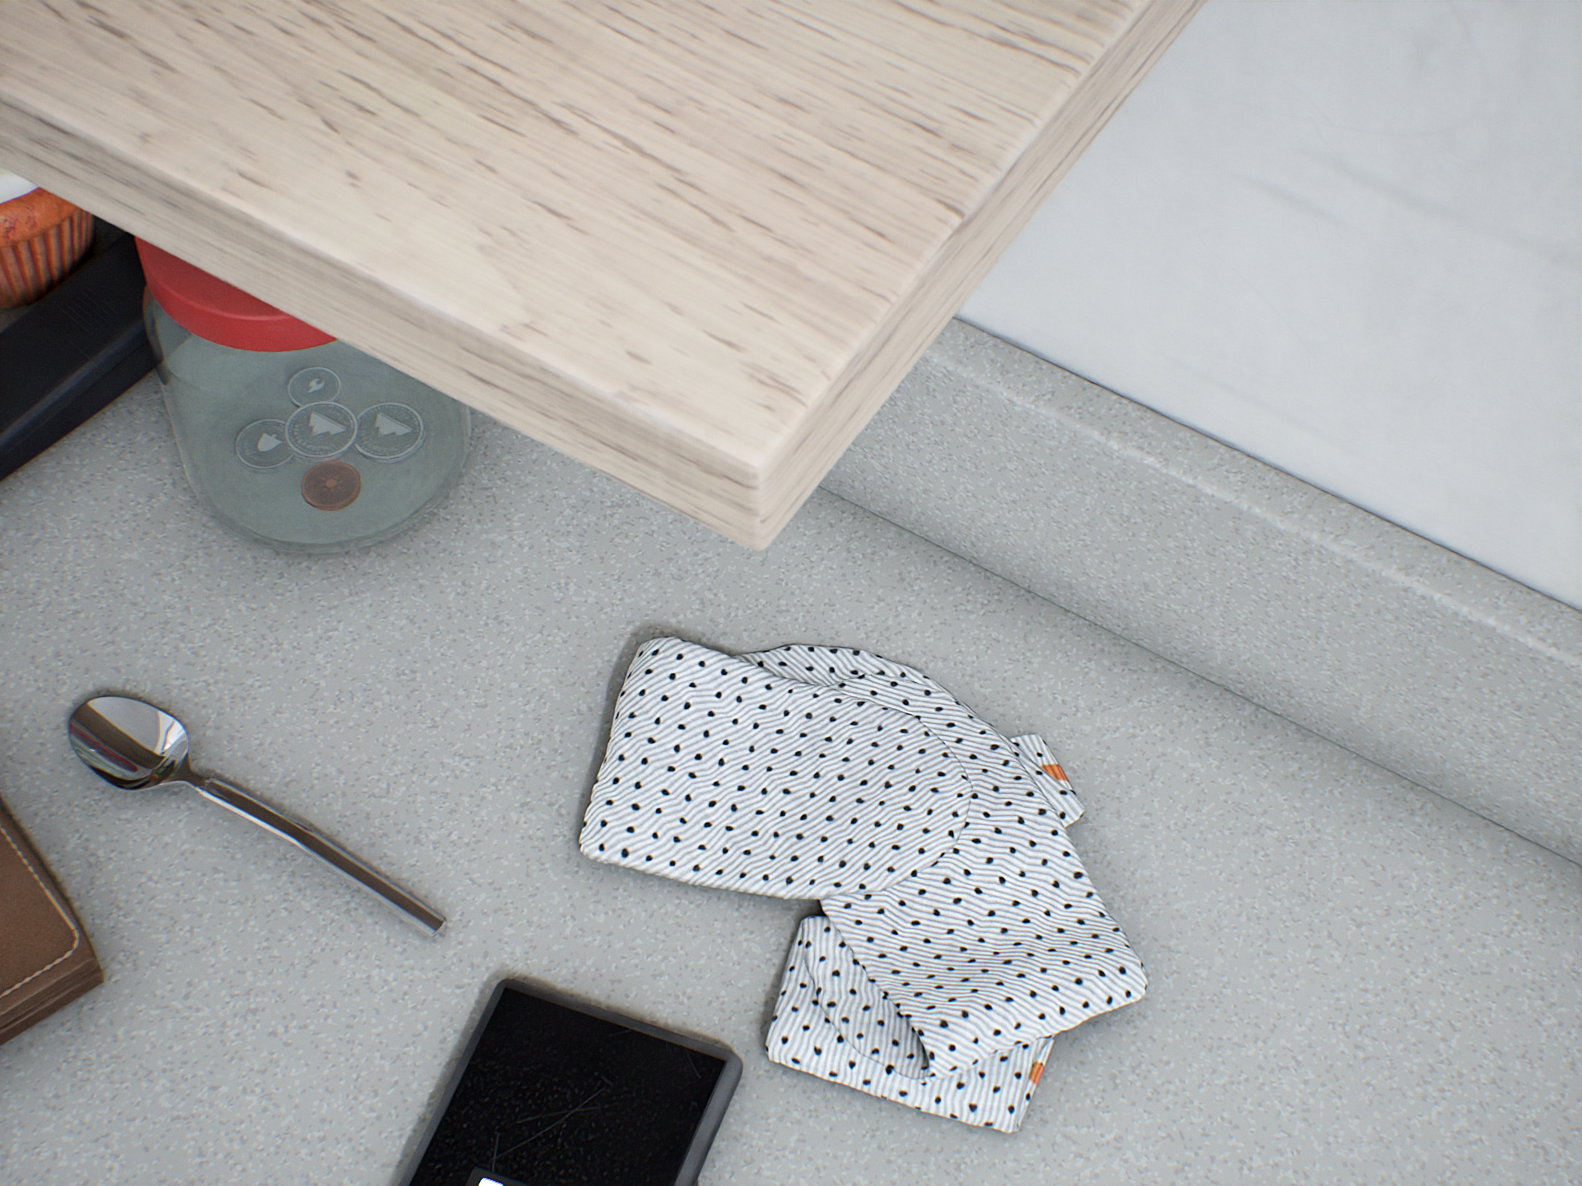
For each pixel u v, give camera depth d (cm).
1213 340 83.7
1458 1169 82.9
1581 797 86.0
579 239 57.7
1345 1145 83.3
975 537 93.6
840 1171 82.9
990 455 90.0
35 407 95.8
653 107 59.7
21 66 60.4
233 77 60.2
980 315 88.7
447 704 91.8
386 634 93.3
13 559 94.9
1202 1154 83.2
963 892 86.5
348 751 90.8
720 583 94.4
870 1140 83.4
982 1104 83.0
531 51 60.6
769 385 55.6
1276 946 87.0
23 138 60.9
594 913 87.6
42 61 60.5
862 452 93.7
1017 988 83.5
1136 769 90.5
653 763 88.8
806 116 59.6
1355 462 84.1
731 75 60.3
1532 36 69.5
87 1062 84.8
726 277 57.1
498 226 57.9
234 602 94.0
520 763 90.5
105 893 87.9
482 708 91.7
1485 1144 83.4
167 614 93.7
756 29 61.0
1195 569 88.4
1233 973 86.5
